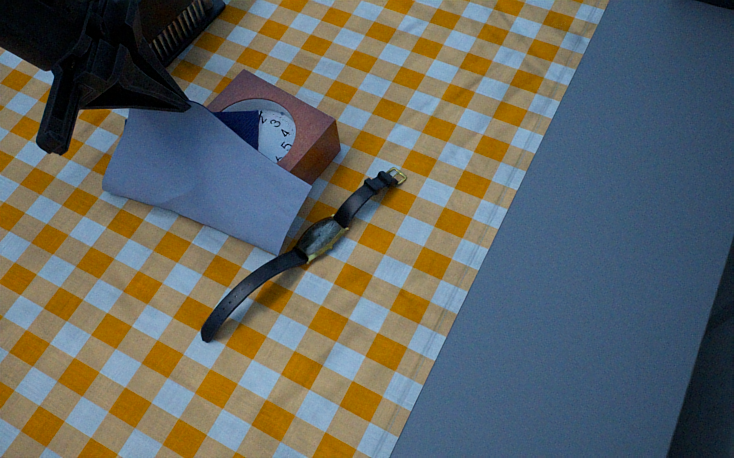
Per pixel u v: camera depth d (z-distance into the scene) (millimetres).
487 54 589
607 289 476
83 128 585
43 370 479
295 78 594
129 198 532
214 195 492
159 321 490
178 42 618
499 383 449
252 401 456
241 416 452
